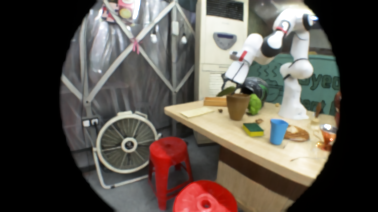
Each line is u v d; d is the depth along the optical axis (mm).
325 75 1283
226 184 978
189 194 562
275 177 675
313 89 1407
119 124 1103
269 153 442
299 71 707
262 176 738
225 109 988
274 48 527
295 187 585
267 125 698
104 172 1131
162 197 832
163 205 837
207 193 569
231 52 653
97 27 1962
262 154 438
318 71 1345
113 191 932
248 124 633
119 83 1841
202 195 559
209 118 785
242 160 841
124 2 1137
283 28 556
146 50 2695
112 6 1069
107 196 860
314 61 1363
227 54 1508
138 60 2619
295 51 748
